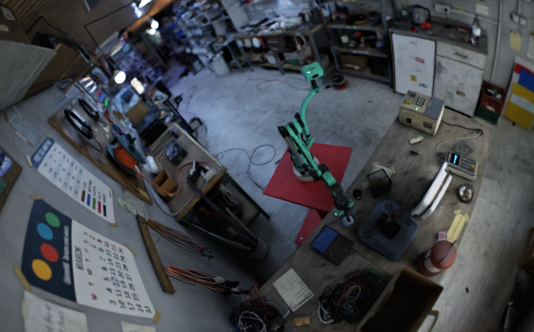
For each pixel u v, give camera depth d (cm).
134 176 125.8
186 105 461.7
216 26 435.5
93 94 177.1
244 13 371.8
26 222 24.6
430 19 149.6
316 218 186.6
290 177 118.6
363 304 60.5
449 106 182.1
